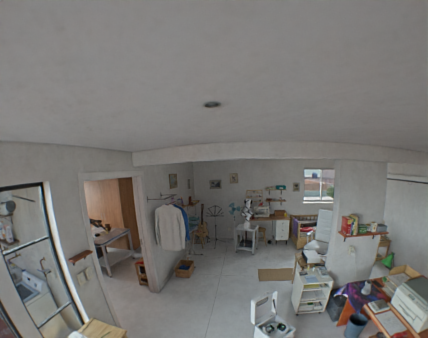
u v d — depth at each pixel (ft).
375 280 4.764
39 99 1.393
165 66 1.458
